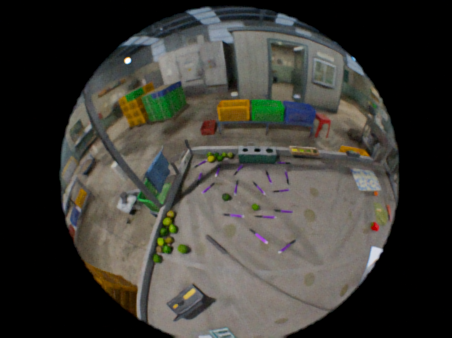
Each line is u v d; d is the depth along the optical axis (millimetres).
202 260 641
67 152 2442
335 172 934
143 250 1285
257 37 2128
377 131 1407
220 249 659
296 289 467
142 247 1311
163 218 791
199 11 2024
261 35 2048
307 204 794
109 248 1236
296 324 285
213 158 1112
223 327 354
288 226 720
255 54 2568
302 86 3044
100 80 3360
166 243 712
